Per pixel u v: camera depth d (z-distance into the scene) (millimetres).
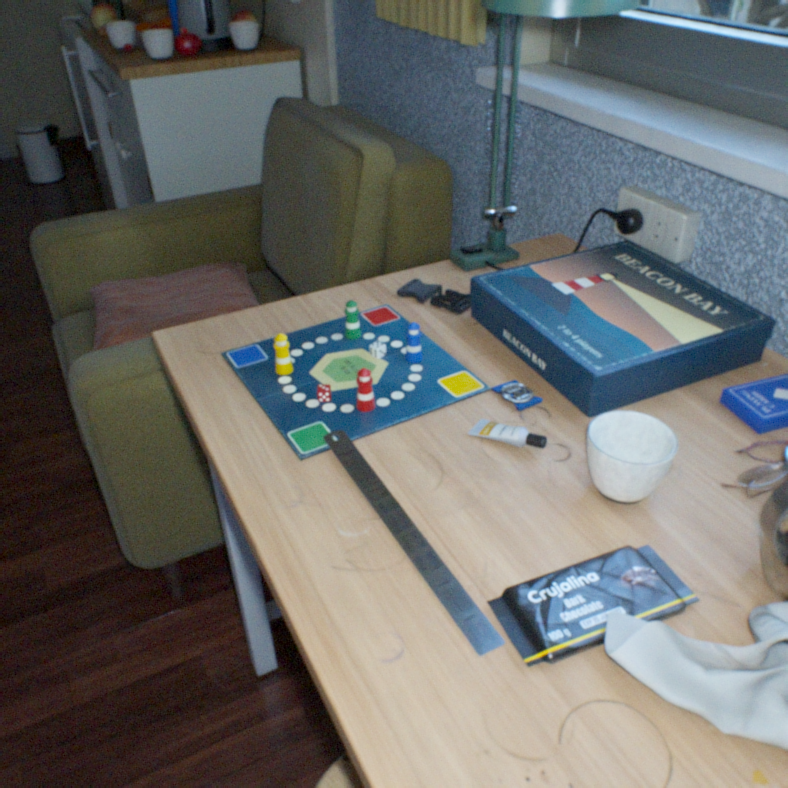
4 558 1670
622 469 671
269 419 838
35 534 1730
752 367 909
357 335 972
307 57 2039
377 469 765
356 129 1479
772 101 950
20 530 1741
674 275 985
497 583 639
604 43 1150
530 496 728
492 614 612
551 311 910
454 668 571
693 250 1038
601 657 577
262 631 1339
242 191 1882
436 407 845
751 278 963
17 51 3885
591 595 609
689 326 875
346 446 787
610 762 509
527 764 509
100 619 1527
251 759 1279
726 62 969
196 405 863
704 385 879
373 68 1750
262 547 678
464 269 1137
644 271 997
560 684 559
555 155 1246
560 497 726
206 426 829
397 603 623
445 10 1312
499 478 750
